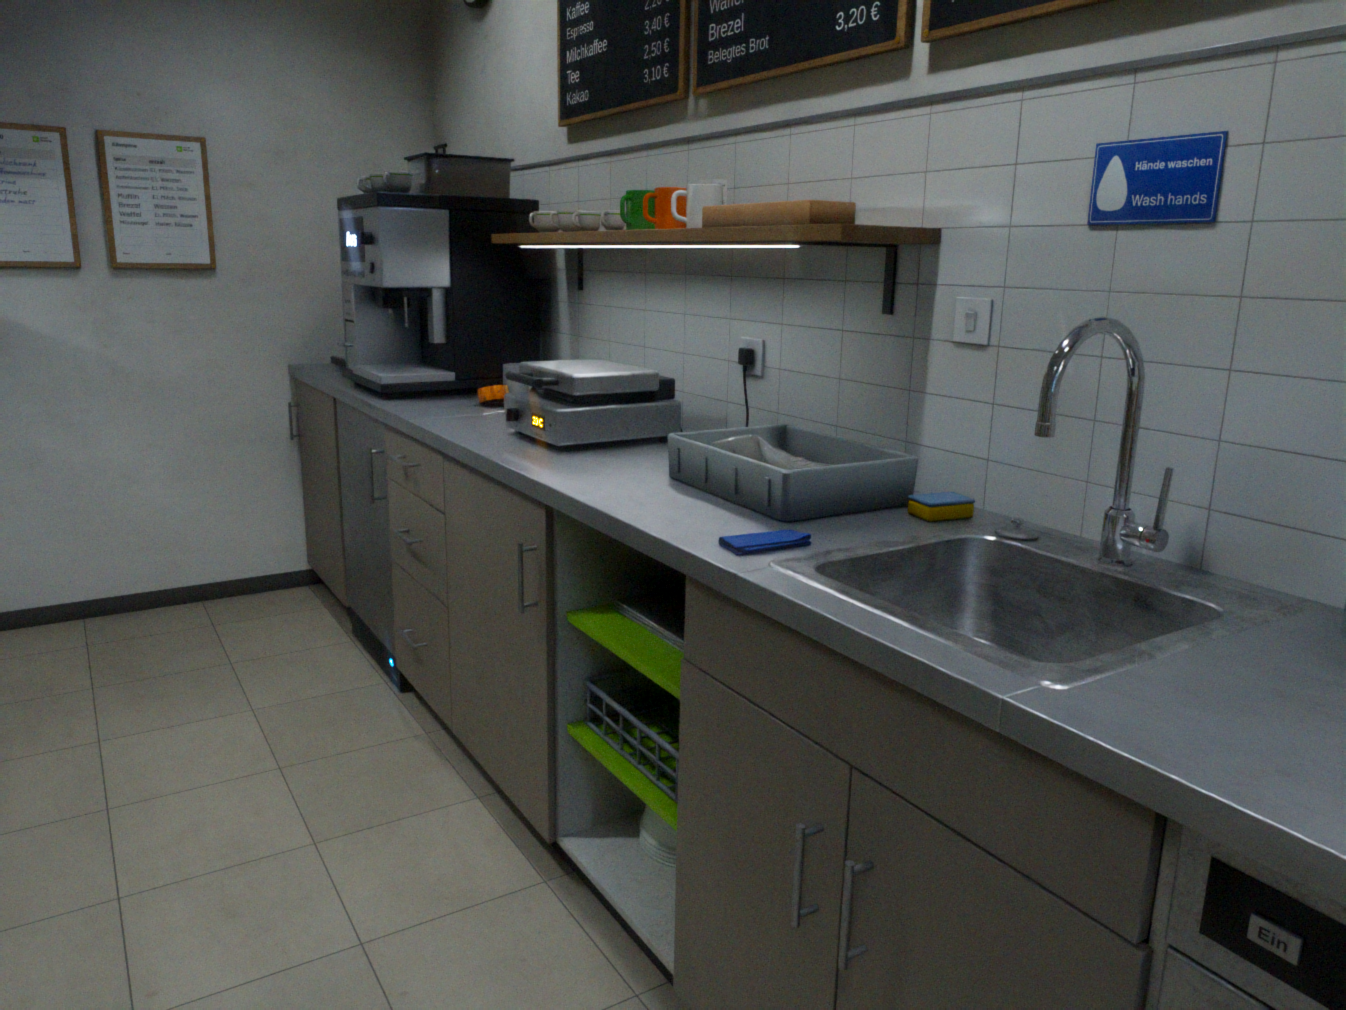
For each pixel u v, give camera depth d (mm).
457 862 2226
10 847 2249
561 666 2037
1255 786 834
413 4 3818
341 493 3438
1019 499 1697
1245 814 797
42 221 3316
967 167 1717
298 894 2104
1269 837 782
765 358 2259
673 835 2018
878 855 1214
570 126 2967
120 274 3486
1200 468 1421
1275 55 1280
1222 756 885
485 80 3469
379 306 3096
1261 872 811
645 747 1979
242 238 3669
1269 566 1353
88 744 2723
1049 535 1589
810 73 2046
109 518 3624
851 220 1818
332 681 3154
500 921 2031
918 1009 1182
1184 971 879
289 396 3871
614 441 2353
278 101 3639
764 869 1430
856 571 1471
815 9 1970
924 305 1835
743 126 2255
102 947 1933
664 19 2427
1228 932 839
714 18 2255
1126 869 919
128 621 3629
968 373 1763
